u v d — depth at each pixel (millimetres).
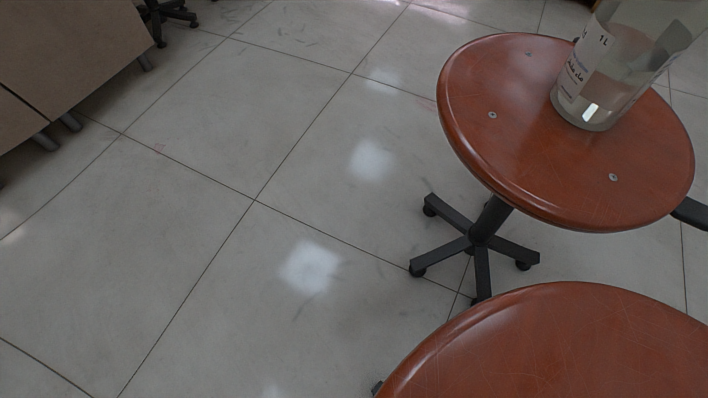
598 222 346
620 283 836
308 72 1226
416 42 1342
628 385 211
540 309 237
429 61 1278
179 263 836
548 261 867
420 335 767
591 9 1553
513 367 217
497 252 879
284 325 769
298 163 1010
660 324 231
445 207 868
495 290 825
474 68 469
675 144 409
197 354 723
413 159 1028
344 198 952
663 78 1305
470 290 825
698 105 1222
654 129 423
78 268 814
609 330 229
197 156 1016
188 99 1148
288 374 713
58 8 863
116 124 1083
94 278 802
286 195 952
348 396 694
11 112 857
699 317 792
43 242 849
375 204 945
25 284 788
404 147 1051
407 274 844
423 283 833
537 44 511
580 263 865
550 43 515
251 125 1085
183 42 1331
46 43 867
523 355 221
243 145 1041
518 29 1436
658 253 883
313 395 692
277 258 855
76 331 734
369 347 751
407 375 214
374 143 1056
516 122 418
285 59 1265
